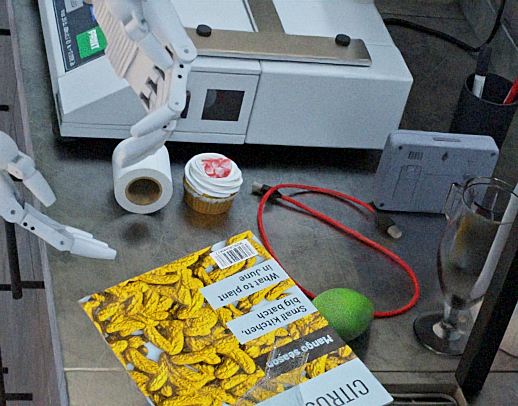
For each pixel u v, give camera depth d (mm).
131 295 1543
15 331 2020
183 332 1508
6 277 2137
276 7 1846
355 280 1658
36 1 1989
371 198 1786
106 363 1479
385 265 1689
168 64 1051
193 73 1711
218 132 1770
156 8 1087
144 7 1088
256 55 1732
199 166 1682
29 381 1872
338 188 1789
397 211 1775
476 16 2149
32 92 1822
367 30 1845
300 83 1749
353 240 1714
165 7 1089
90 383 1453
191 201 1695
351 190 1791
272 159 1809
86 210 1662
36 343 1824
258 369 1474
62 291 1549
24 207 1192
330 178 1802
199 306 1533
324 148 1850
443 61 2075
